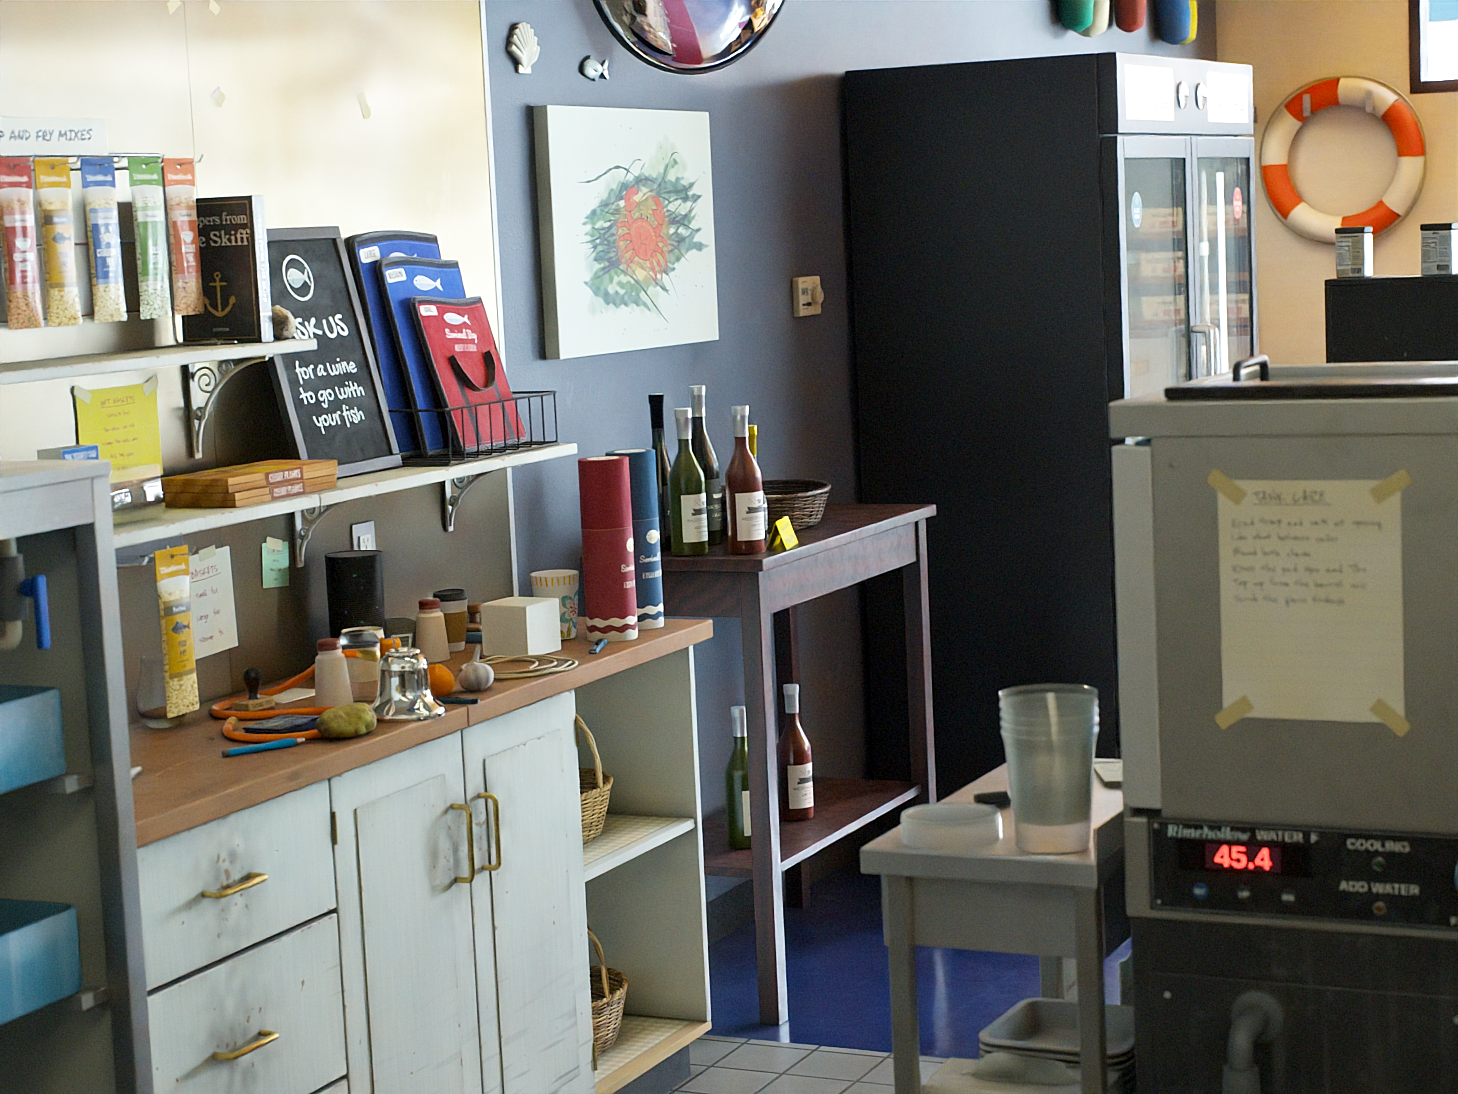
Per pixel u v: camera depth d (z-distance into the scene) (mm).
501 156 5396
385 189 5018
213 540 4557
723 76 6295
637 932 5316
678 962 5284
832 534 5843
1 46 4077
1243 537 3026
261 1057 3922
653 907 5293
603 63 5755
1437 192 9733
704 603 5584
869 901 6596
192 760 4028
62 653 3505
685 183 6044
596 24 5743
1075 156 6632
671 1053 5137
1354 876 3016
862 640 7067
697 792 5225
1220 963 3103
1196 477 3041
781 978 5632
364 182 4955
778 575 5620
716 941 6300
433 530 5178
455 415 4965
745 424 5560
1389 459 2946
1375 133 9801
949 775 6985
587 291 5643
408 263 5002
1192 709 3077
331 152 4859
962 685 6938
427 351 4953
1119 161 6601
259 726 4183
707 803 6256
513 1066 4562
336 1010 4093
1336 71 9832
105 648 3451
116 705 3471
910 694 6359
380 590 4793
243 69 4621
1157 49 9345
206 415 4484
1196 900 3098
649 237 5891
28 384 4137
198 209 4386
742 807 5796
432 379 4991
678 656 5199
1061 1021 3587
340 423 4729
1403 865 2991
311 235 4772
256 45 4654
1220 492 3030
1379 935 3020
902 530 6227
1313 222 9840
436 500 5186
